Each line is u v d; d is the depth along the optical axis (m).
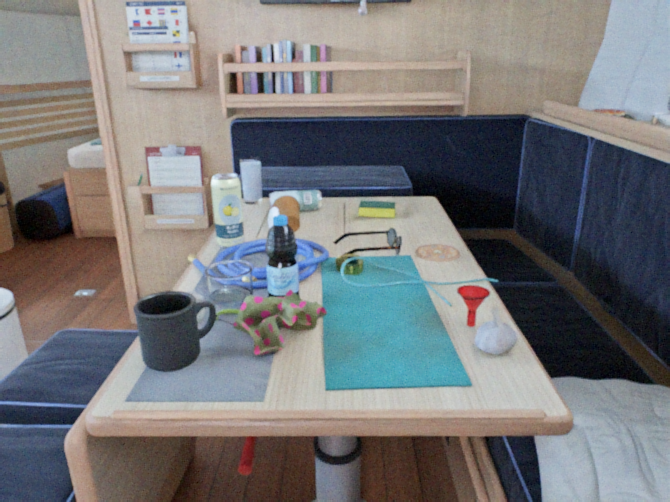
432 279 1.079
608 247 1.511
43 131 4.441
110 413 0.688
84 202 3.576
